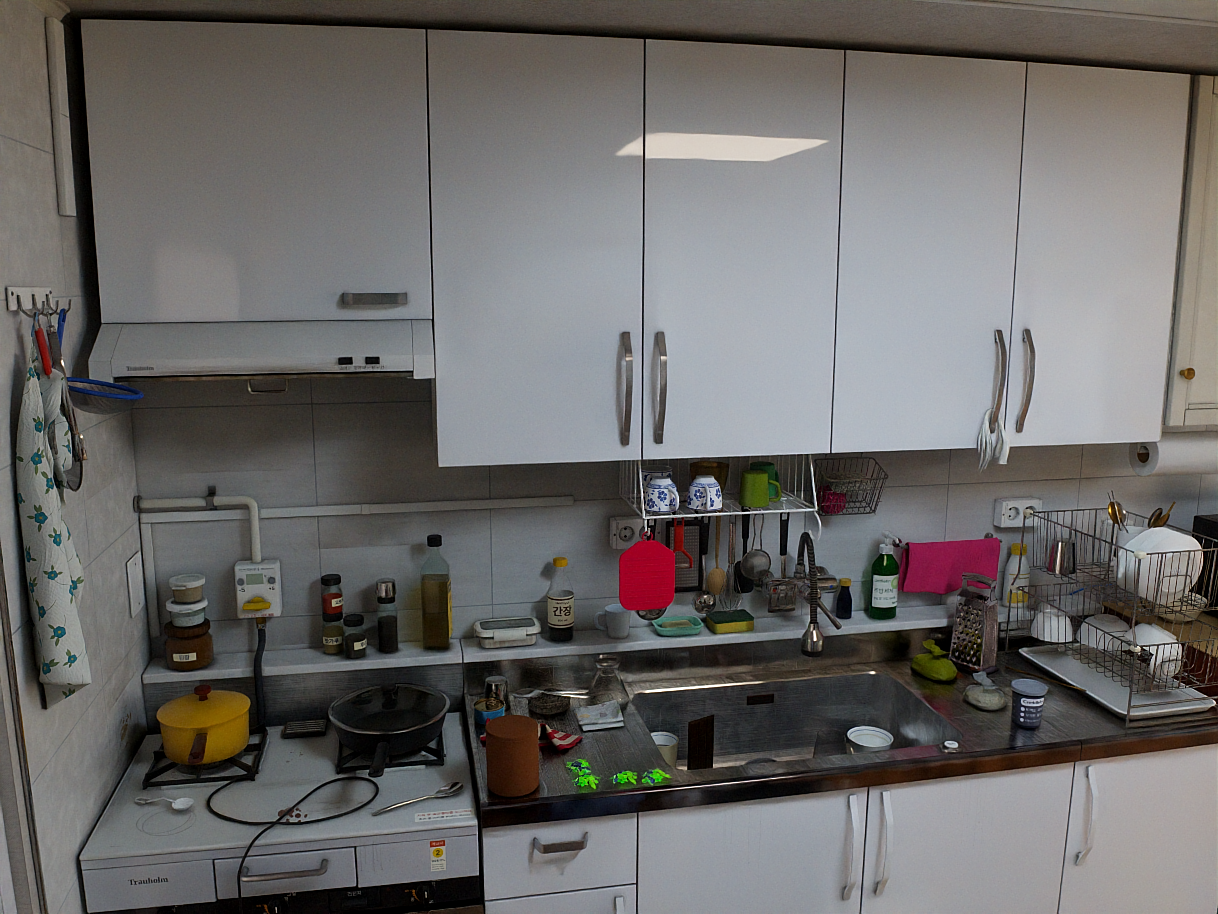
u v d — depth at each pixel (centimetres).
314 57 183.6
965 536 261.4
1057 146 215.9
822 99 203.8
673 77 197.2
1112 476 267.3
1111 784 209.7
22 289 153.1
